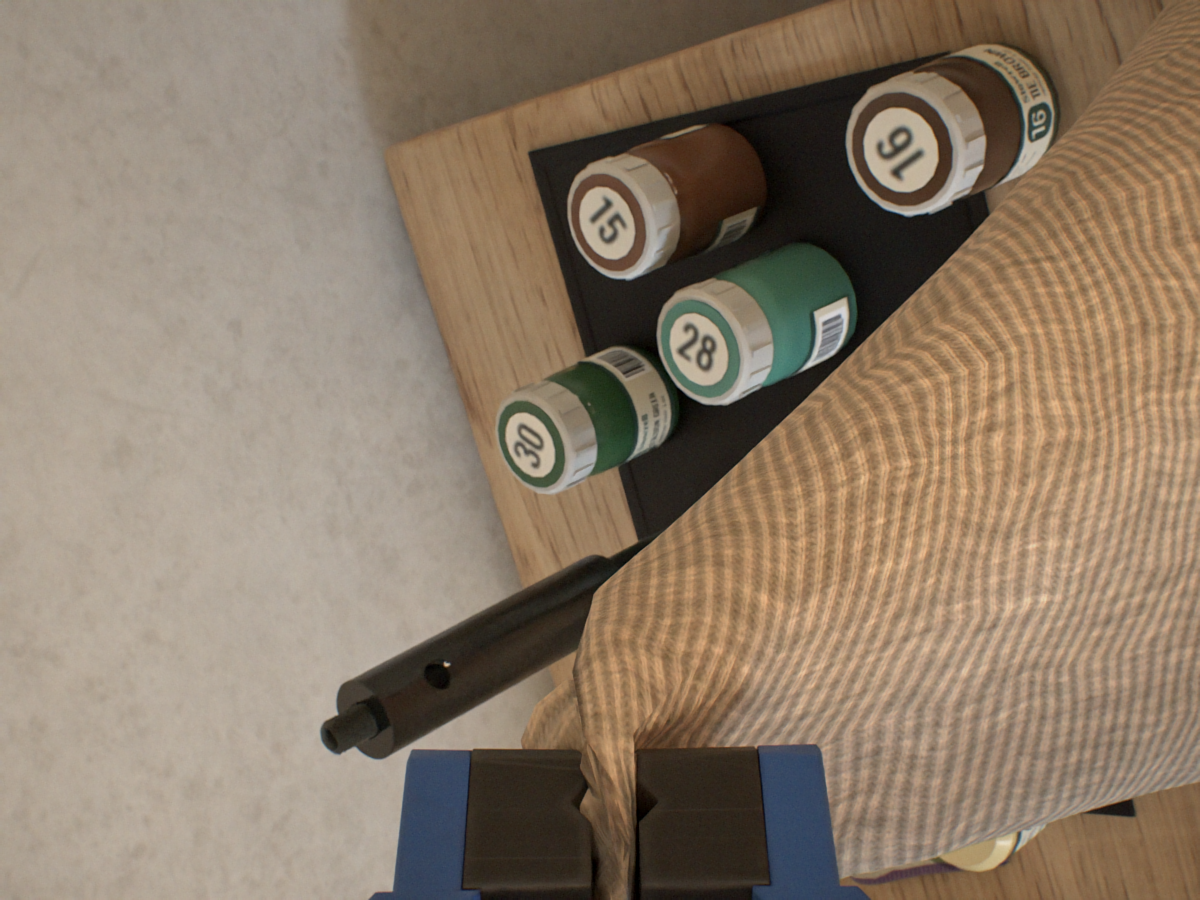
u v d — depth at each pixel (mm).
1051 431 195
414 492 740
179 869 662
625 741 163
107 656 651
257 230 704
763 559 179
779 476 188
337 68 733
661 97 624
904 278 581
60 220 653
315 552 708
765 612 176
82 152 661
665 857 153
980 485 190
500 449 644
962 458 190
